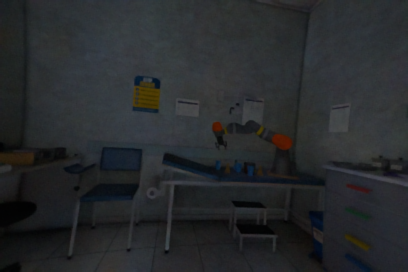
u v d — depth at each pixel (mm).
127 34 2083
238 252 1722
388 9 1671
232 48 2339
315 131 2225
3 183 1717
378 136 1606
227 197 2366
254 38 2397
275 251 1800
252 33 2389
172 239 1836
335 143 1962
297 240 2047
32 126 1925
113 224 2058
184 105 2223
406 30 1536
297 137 2516
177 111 2207
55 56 1953
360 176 1247
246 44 2376
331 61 2110
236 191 2390
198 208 2138
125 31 2078
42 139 1942
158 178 1966
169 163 1583
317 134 2193
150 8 2128
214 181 1676
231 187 2375
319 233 1727
